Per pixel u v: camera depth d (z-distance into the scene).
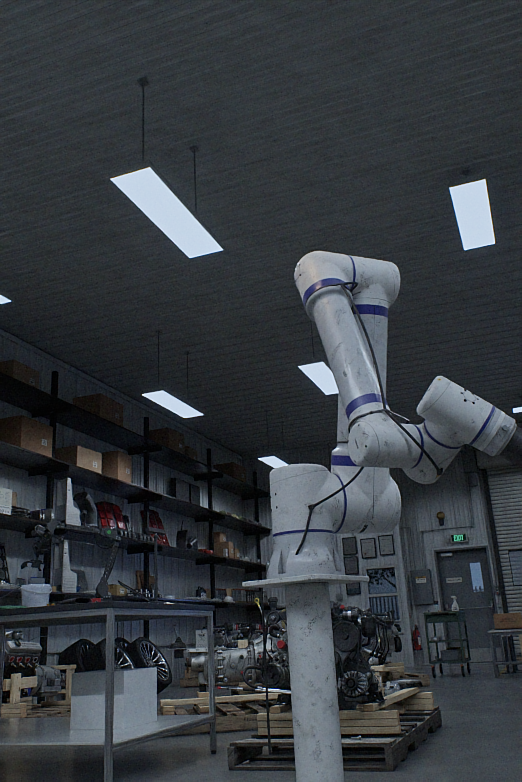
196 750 4.779
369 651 4.306
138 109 5.558
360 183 6.626
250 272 8.131
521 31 5.012
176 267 7.893
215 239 5.671
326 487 1.874
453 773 3.575
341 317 1.815
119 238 7.270
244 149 6.079
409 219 7.242
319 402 12.818
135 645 9.693
